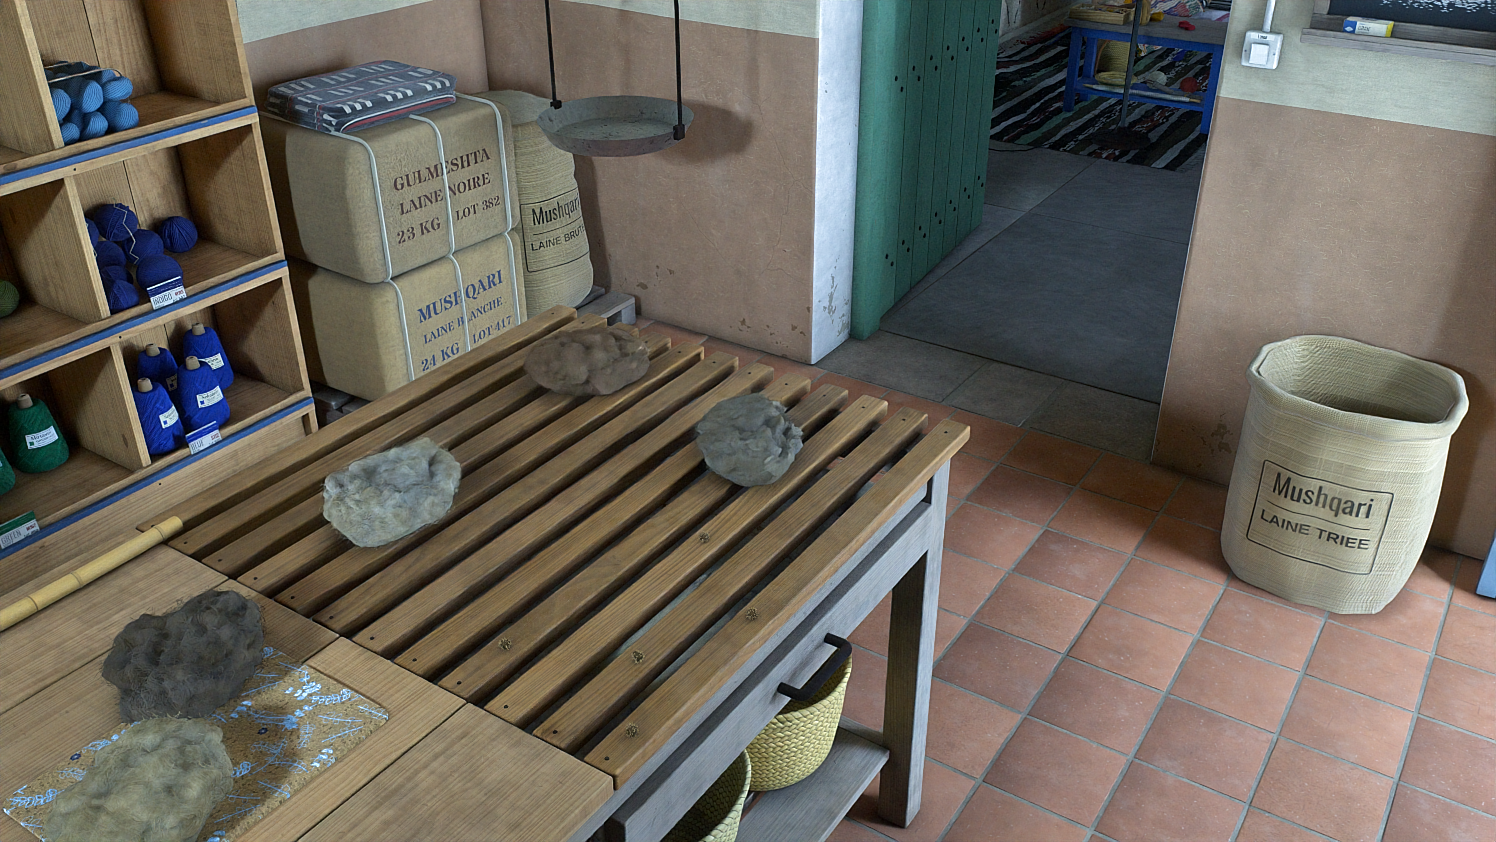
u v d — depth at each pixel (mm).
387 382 3422
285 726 1383
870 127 3748
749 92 3649
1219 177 3007
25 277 3033
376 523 1656
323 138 3198
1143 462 3435
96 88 2796
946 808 2357
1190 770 2439
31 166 2665
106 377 3012
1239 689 2638
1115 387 3803
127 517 3133
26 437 3067
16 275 3053
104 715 1404
